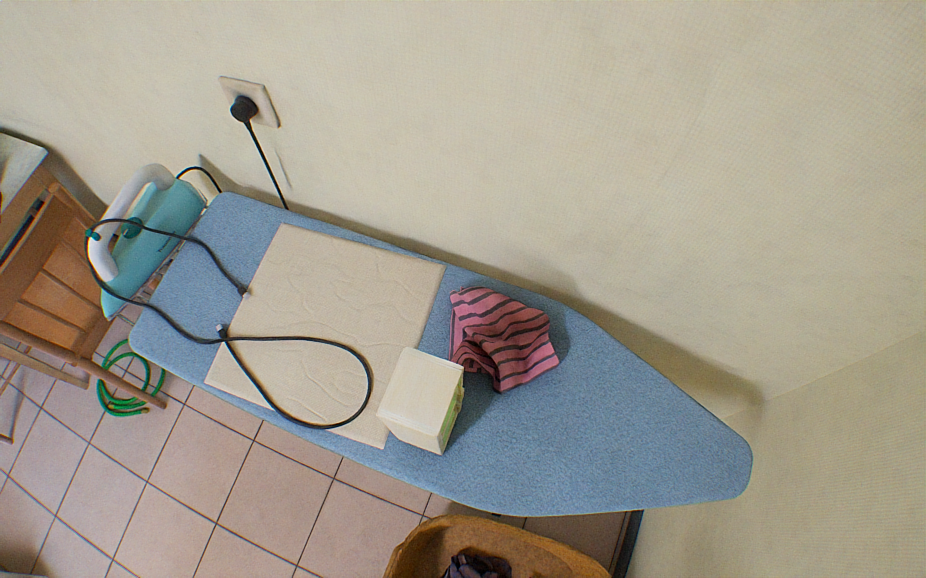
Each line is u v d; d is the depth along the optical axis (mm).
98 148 974
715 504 927
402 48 462
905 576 393
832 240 460
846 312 552
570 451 644
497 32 409
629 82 405
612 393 682
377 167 671
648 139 455
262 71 560
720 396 949
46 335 1094
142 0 495
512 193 617
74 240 1230
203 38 533
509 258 767
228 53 547
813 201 429
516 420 662
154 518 1305
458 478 625
